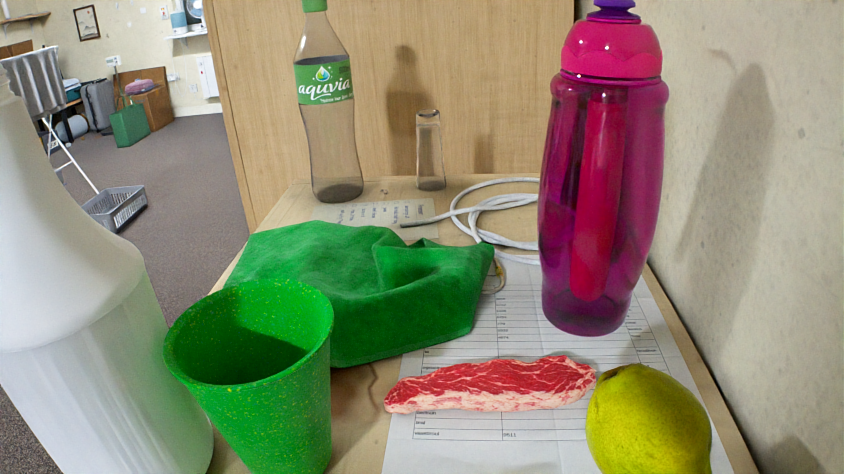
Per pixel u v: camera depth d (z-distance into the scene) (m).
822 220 0.216
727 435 0.269
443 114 0.774
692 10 0.348
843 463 0.188
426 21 0.704
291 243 0.501
